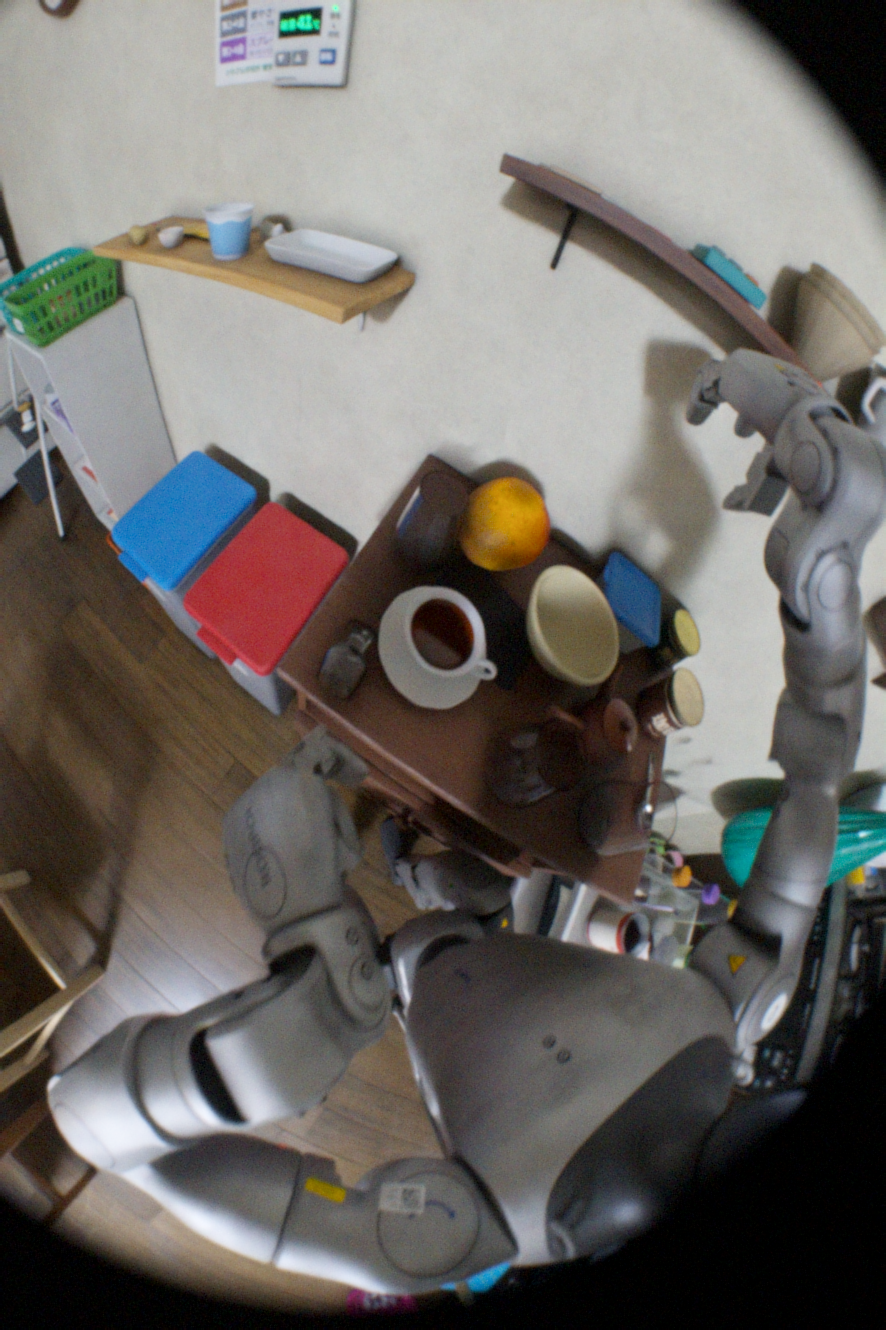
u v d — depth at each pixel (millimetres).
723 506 214
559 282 346
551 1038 128
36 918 748
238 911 916
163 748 1115
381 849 1060
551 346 408
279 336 663
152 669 1231
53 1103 63
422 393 583
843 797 351
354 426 722
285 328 641
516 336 428
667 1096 60
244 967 833
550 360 421
